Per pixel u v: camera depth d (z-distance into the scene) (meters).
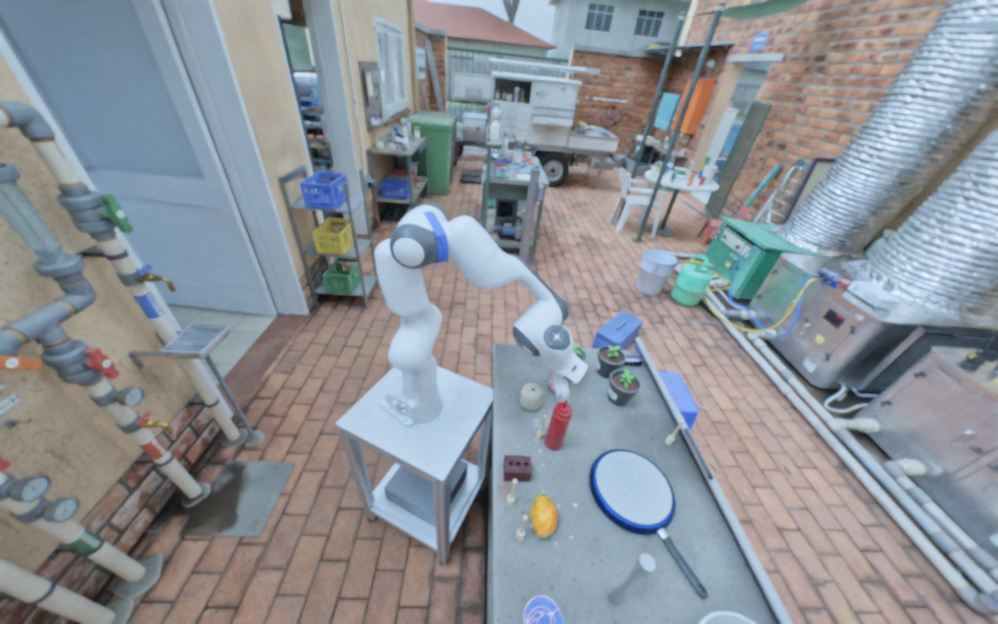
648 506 0.888
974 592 1.469
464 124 5.904
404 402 1.119
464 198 5.308
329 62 2.984
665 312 3.169
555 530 0.850
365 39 3.536
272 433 1.855
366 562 1.424
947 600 1.494
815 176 3.608
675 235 4.796
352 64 3.250
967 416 1.740
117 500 1.316
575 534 0.847
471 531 1.551
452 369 2.353
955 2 2.331
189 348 1.327
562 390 0.971
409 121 4.640
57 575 1.136
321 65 2.987
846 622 1.398
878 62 3.383
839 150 3.705
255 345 2.377
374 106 3.880
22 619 1.057
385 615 1.294
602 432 1.096
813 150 4.005
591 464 1.003
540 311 0.926
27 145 0.996
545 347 0.853
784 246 3.220
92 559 1.155
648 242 4.506
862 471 1.910
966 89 2.338
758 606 0.760
